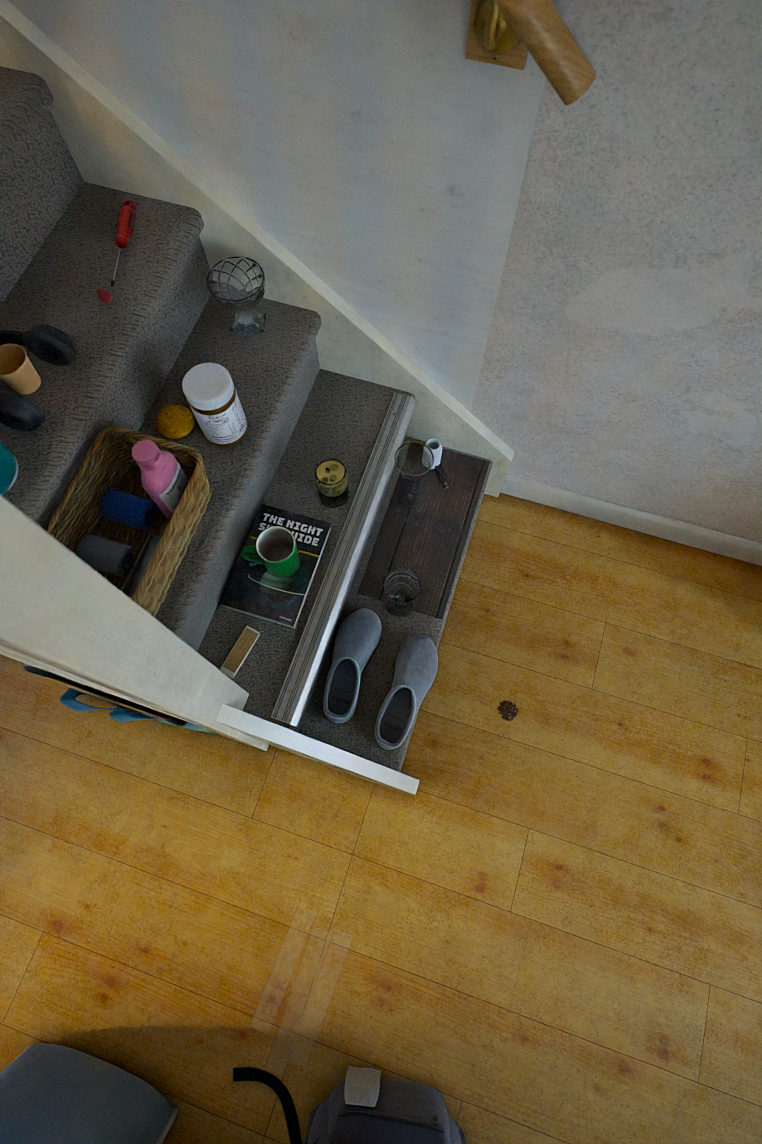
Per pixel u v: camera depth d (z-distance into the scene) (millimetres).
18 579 481
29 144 1065
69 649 577
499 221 1041
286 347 1304
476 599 1712
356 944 1428
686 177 885
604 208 964
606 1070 1340
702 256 984
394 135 965
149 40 951
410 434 1659
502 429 1563
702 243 965
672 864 1478
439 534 1570
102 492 1129
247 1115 1320
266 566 1250
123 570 1104
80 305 1104
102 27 956
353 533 1358
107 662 653
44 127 1084
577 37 777
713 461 1419
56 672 1168
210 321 1330
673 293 1060
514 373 1364
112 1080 1250
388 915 1448
